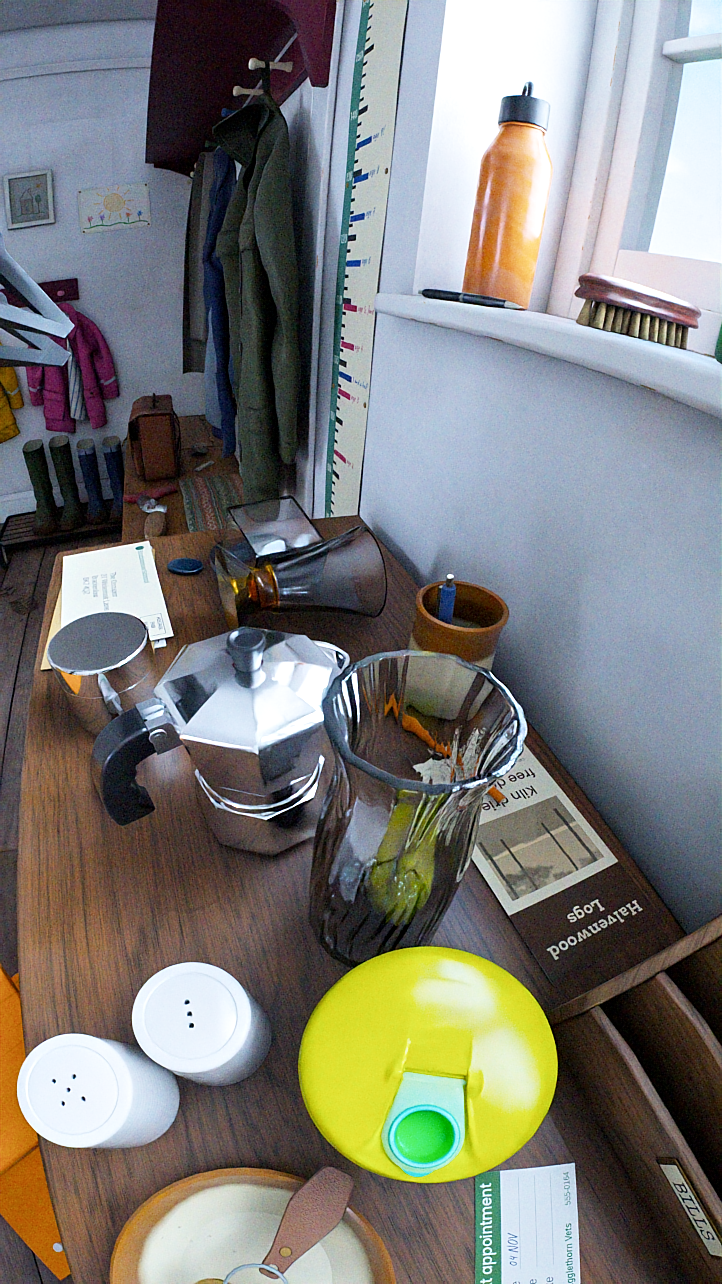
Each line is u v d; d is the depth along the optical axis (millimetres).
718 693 287
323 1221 156
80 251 1628
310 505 1032
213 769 262
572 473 365
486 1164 147
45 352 261
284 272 649
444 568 587
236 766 253
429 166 395
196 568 589
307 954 289
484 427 452
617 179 392
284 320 701
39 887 298
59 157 1299
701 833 313
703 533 274
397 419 610
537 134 323
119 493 2290
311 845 346
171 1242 152
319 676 270
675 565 299
